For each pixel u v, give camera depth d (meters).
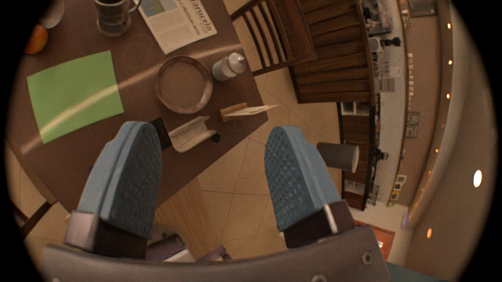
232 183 1.536
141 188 0.055
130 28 0.284
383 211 3.992
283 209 0.070
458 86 1.186
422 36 1.555
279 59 0.759
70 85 0.211
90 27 0.212
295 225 0.063
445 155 1.786
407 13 1.471
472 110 0.994
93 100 0.258
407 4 1.415
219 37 0.470
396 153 3.202
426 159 2.584
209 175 1.350
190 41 0.402
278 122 1.908
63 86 0.199
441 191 1.882
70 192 0.236
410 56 1.882
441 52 1.421
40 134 0.176
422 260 1.700
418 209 2.672
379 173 3.871
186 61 0.404
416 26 1.537
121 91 0.309
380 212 4.037
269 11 1.565
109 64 0.267
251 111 0.437
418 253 2.031
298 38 0.644
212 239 0.682
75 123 0.234
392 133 3.070
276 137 0.079
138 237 0.050
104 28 0.224
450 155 1.696
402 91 2.435
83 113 0.245
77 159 0.249
